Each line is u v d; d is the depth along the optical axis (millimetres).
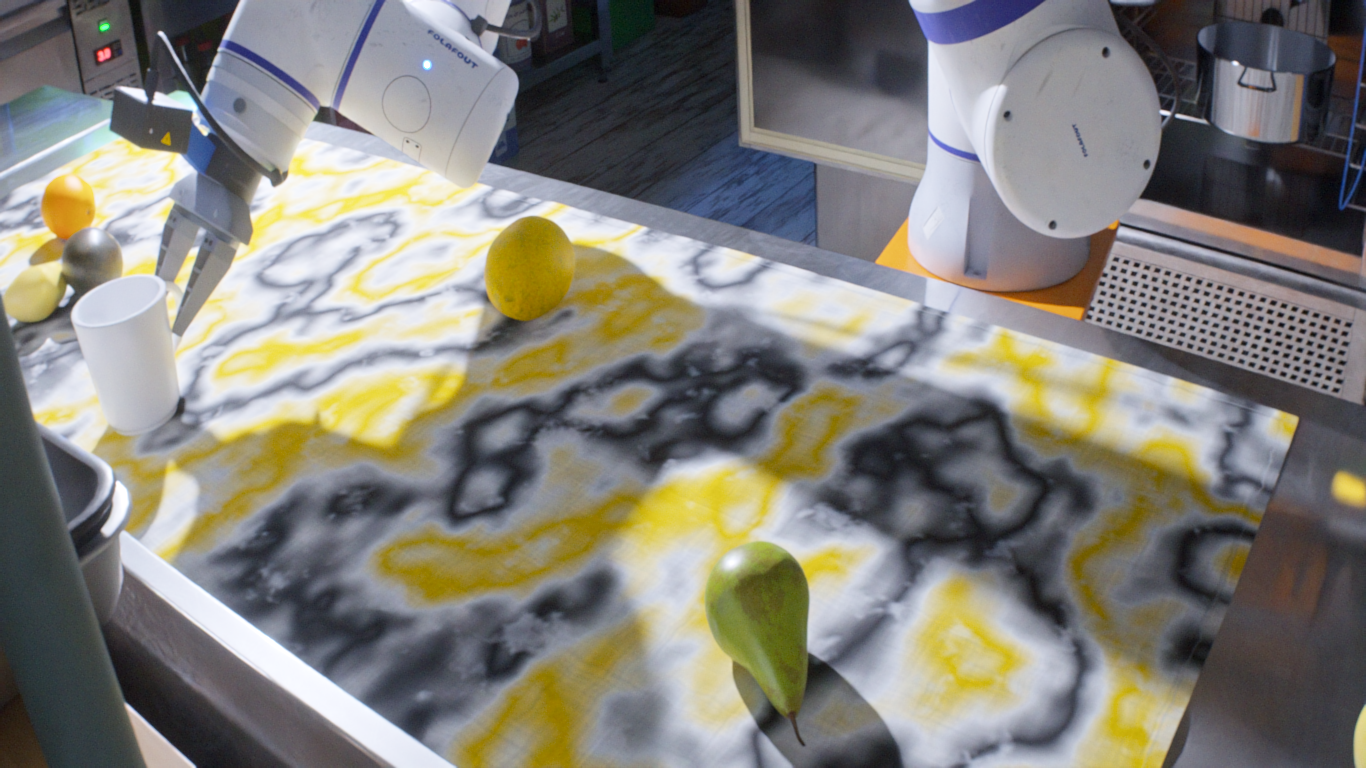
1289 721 652
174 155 1545
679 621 771
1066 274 1249
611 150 3930
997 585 770
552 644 762
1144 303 2413
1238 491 823
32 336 1162
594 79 4511
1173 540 789
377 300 1155
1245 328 2244
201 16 3062
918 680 712
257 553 854
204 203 1023
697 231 1222
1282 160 2479
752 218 3442
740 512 855
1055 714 678
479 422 971
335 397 1017
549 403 983
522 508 877
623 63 4636
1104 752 651
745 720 698
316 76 1027
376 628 783
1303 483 824
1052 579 770
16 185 1537
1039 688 694
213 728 673
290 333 1117
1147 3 1059
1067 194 1025
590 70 4600
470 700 727
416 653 762
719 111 4141
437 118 1043
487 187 1352
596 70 4594
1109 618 735
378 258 1228
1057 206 1030
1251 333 2240
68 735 206
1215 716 663
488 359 1048
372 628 784
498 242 1070
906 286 1101
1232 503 813
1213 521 800
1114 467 859
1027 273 1234
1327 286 2149
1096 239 1328
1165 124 1286
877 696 705
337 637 779
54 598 198
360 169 1432
